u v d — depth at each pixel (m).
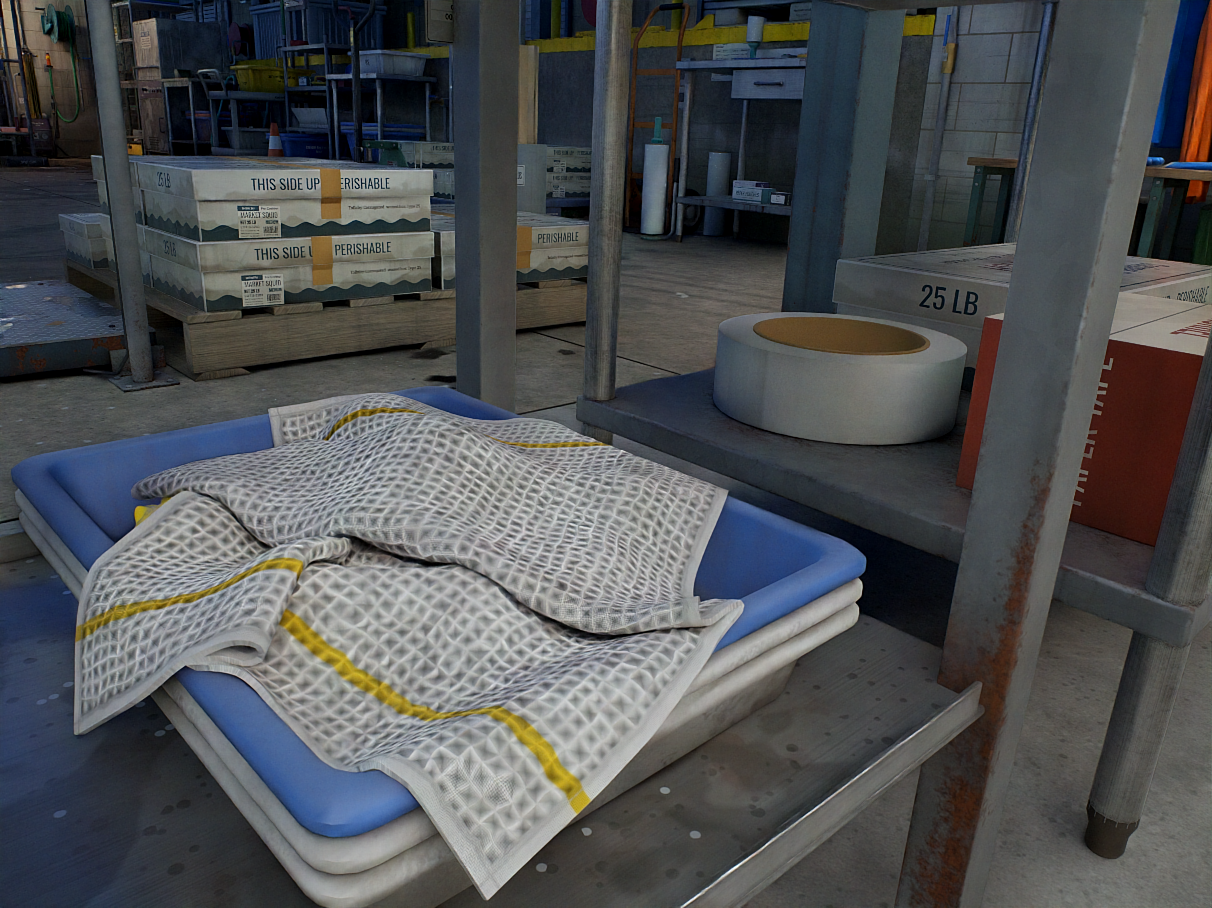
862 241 1.974
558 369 2.156
